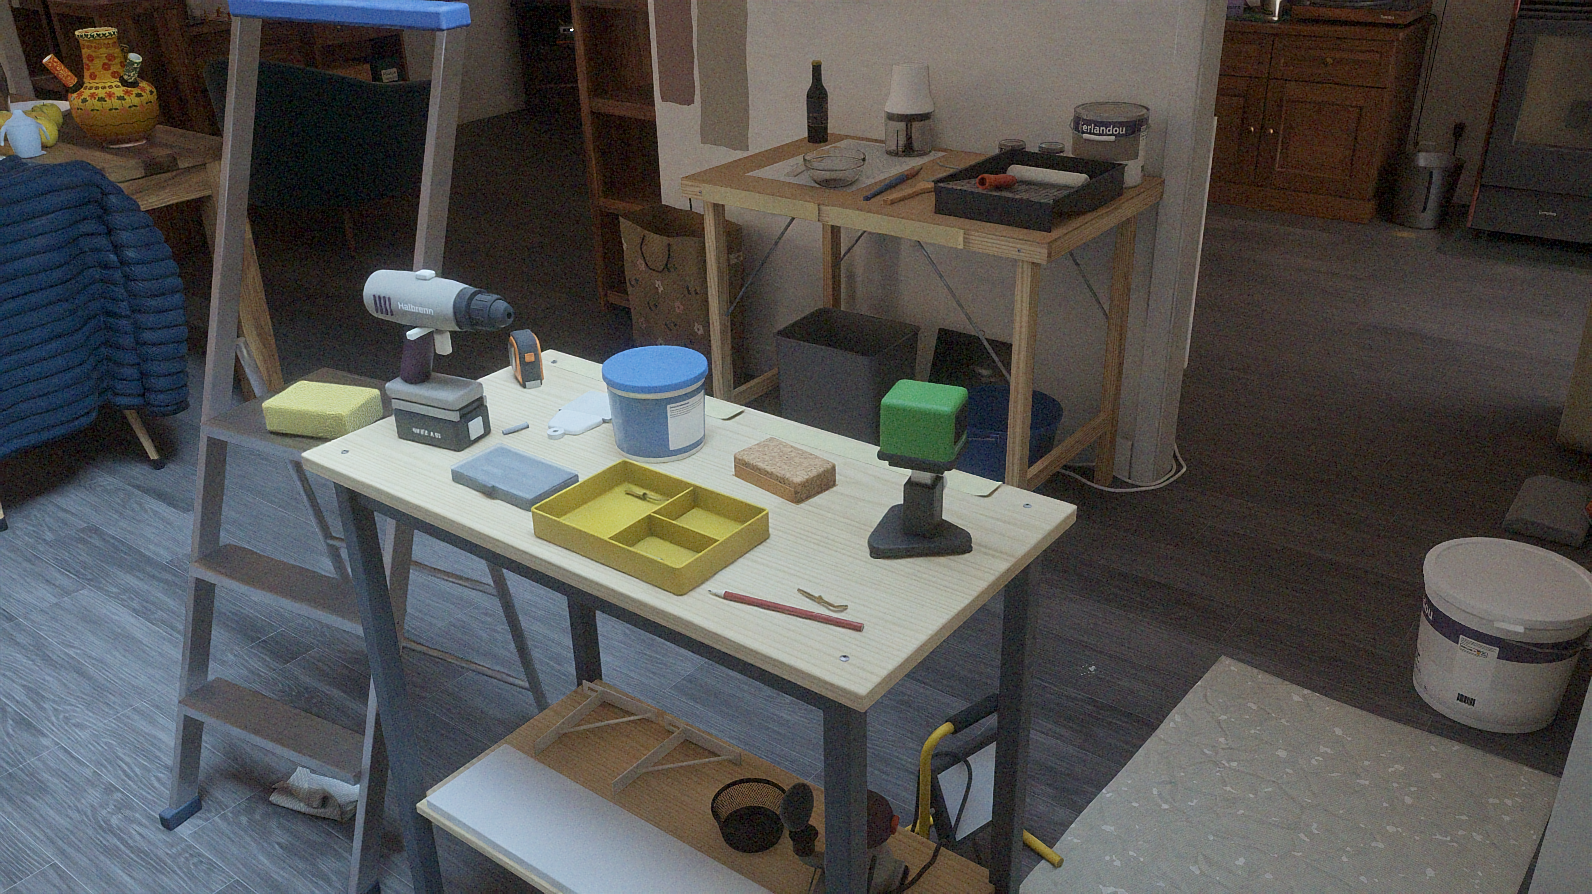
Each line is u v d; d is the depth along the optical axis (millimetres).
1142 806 2168
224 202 2040
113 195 3078
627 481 1530
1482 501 3071
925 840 1775
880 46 3220
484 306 1527
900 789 2222
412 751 1838
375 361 4069
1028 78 3009
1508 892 1982
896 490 1505
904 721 2387
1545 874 828
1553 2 4446
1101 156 2769
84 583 2912
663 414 1553
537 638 2663
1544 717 2305
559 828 1791
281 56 5889
